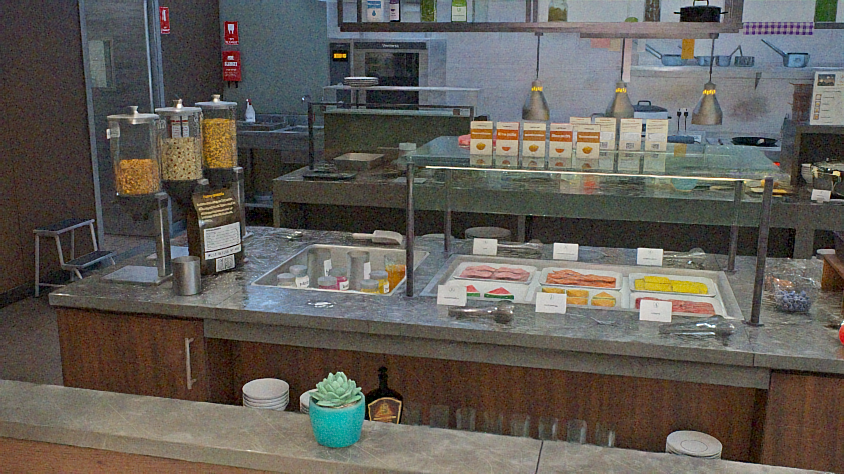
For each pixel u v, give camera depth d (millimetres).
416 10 7703
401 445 1241
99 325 2754
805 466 2317
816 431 2288
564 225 5066
